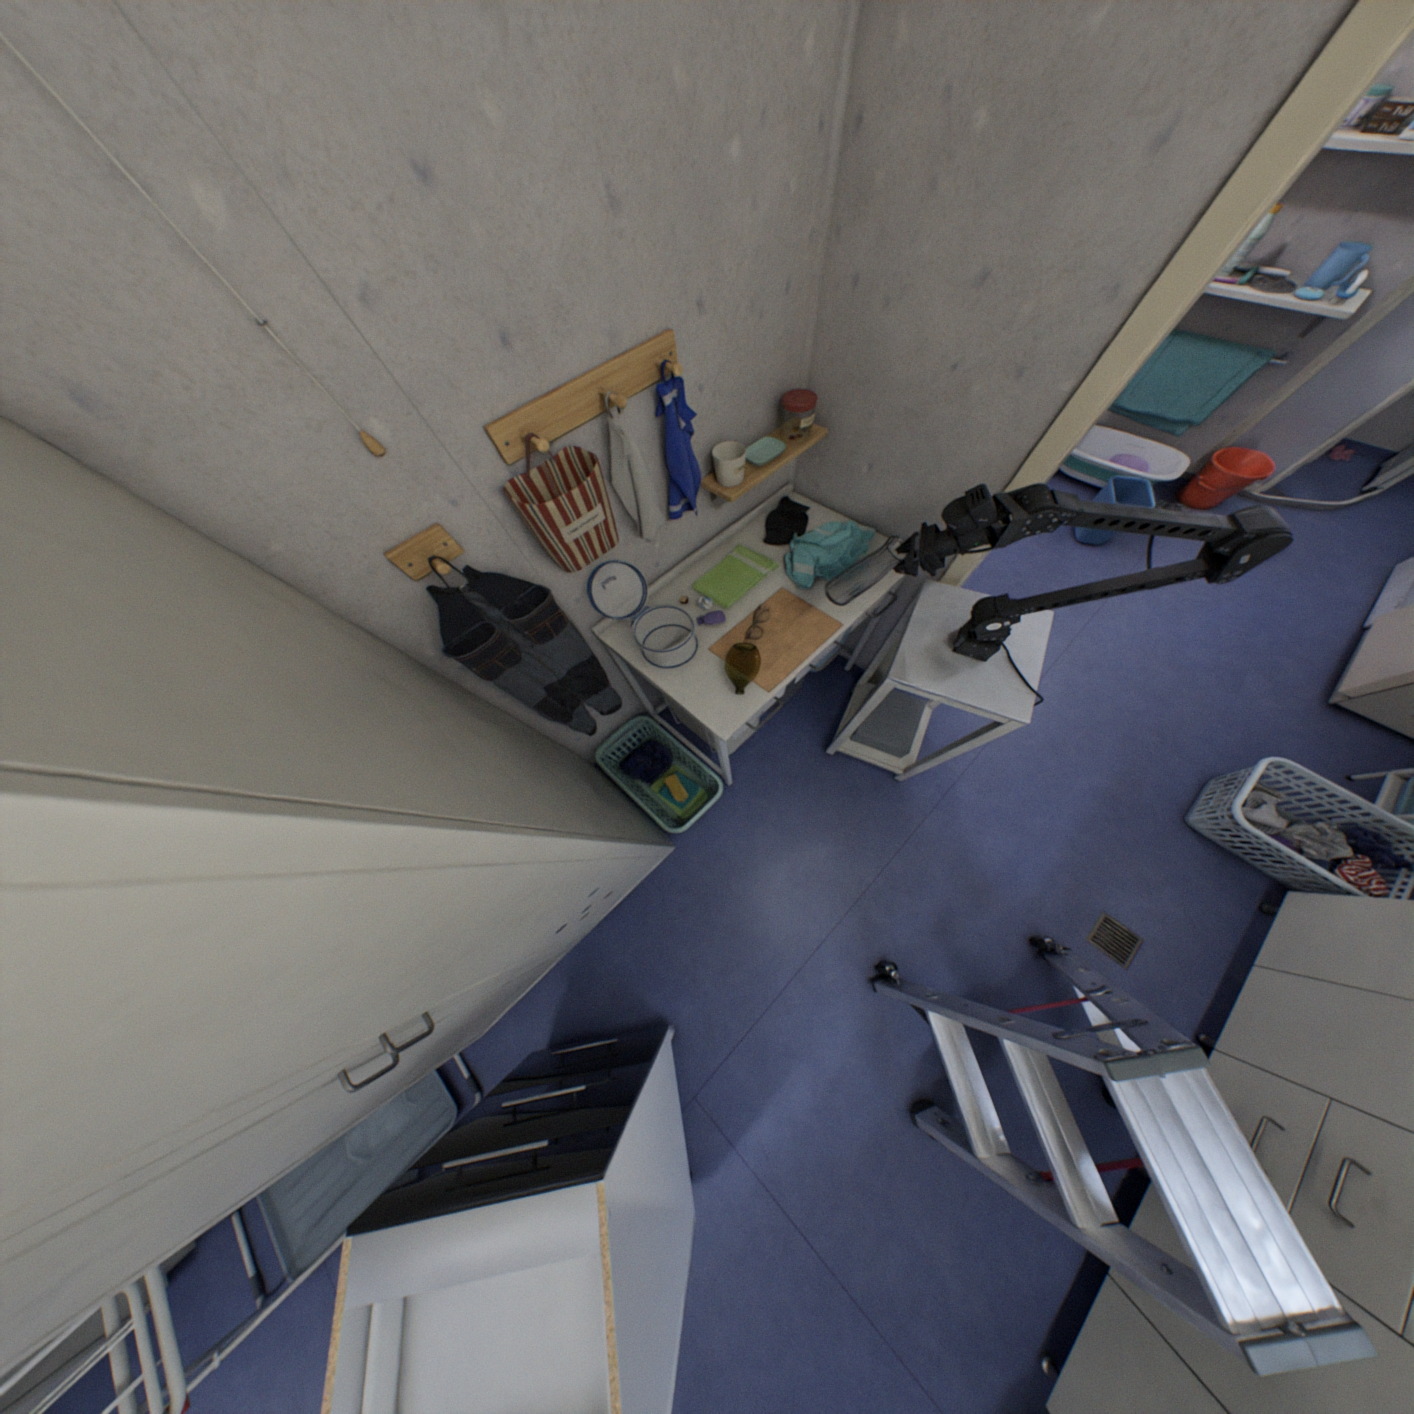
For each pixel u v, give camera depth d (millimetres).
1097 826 1685
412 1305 781
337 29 373
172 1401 620
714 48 556
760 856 1728
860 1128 1332
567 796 894
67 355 387
